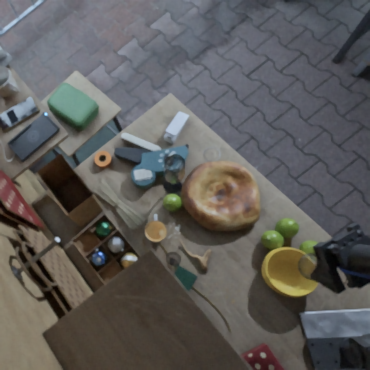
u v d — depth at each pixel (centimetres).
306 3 214.8
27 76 256.2
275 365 90.8
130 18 247.3
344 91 192.4
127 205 117.3
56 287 65.2
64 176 122.9
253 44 215.8
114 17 251.5
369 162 178.2
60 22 263.8
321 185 180.9
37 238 73.5
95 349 46.4
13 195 84.2
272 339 94.7
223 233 106.5
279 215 103.9
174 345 44.0
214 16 229.5
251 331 96.6
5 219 76.6
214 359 42.4
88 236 117.2
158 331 45.0
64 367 46.7
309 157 186.8
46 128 120.4
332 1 210.7
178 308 45.2
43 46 260.9
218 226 103.9
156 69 228.8
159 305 45.9
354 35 177.8
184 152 113.6
